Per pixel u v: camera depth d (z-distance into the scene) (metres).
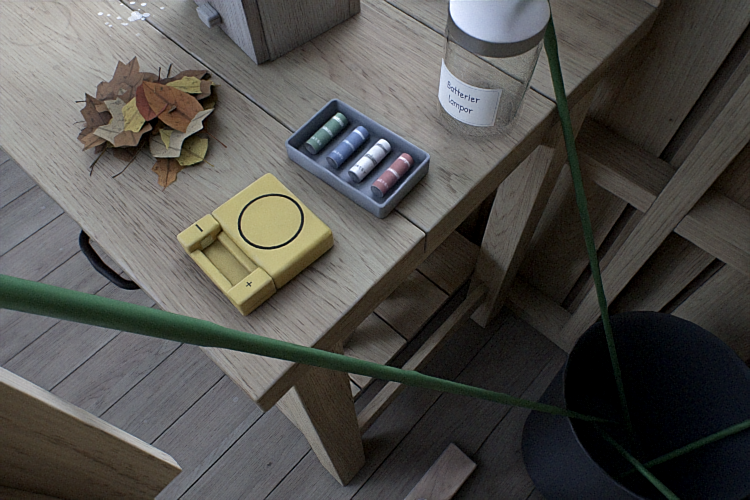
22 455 0.192
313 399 0.655
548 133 0.806
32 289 0.194
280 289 0.490
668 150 0.908
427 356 1.193
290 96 0.597
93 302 0.212
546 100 0.589
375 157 0.536
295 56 0.625
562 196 1.123
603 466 1.262
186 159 0.549
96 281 1.505
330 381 0.663
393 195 0.509
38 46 0.637
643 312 0.977
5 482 0.195
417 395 1.346
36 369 1.393
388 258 0.503
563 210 1.149
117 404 1.349
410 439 1.298
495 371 1.371
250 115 0.586
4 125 0.583
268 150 0.563
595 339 1.036
